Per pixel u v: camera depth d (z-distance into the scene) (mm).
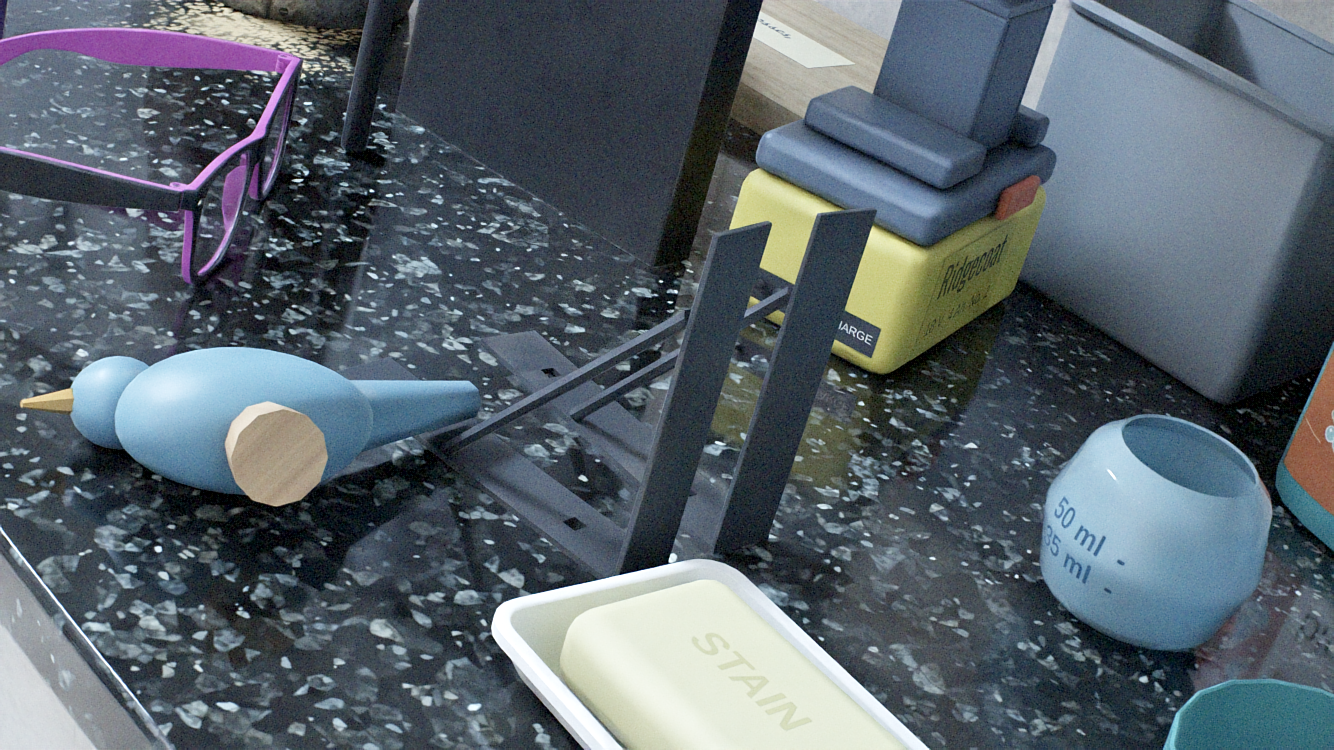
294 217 669
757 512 550
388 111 774
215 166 589
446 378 597
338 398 503
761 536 559
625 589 493
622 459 577
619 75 693
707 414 508
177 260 620
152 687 436
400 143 748
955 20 667
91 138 685
